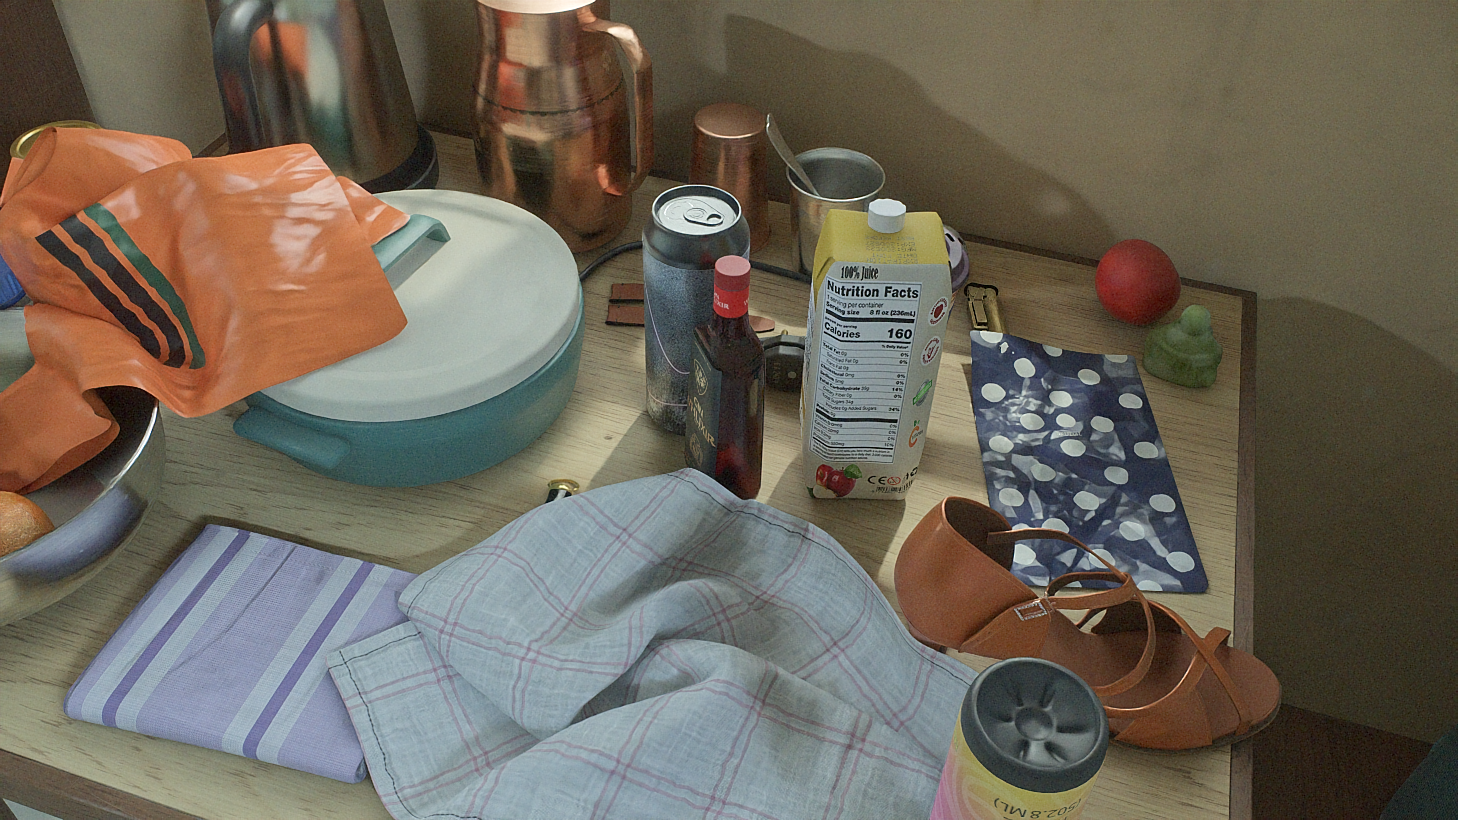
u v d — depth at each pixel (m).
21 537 0.689
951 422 0.856
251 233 0.759
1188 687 0.650
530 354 0.763
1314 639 1.222
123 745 0.651
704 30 0.995
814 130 1.023
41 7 1.164
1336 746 1.031
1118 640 0.712
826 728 0.655
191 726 0.643
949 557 0.605
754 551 0.761
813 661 0.703
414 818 0.609
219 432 0.826
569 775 0.613
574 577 0.728
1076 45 0.908
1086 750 0.430
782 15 0.965
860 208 0.916
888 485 0.781
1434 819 0.852
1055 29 0.905
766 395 0.870
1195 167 0.941
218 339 0.750
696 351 0.730
